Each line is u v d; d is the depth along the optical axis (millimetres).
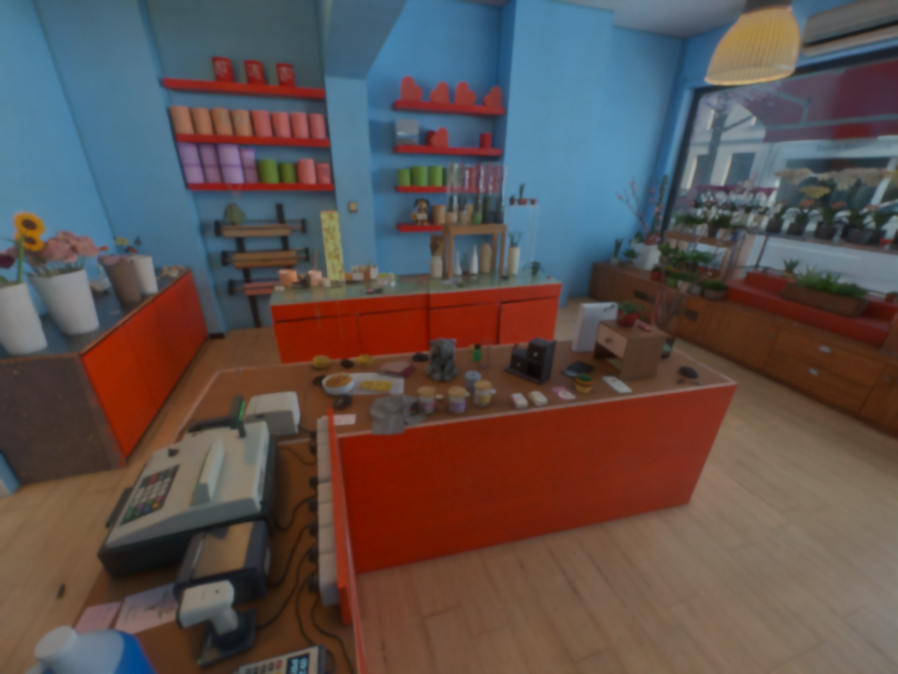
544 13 4097
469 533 1966
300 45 3856
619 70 4981
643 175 5757
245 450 1178
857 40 3409
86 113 3390
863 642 1642
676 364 2160
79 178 3375
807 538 2127
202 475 987
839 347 3232
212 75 3739
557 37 4237
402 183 4460
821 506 2339
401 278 3786
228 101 3862
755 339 3869
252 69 3650
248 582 899
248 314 4793
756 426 3097
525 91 4371
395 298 3322
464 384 1870
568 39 4282
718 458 2735
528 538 2105
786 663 1569
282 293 3257
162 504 1000
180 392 3432
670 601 1801
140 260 3078
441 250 3693
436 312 3483
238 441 1217
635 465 2055
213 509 988
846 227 3596
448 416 1660
